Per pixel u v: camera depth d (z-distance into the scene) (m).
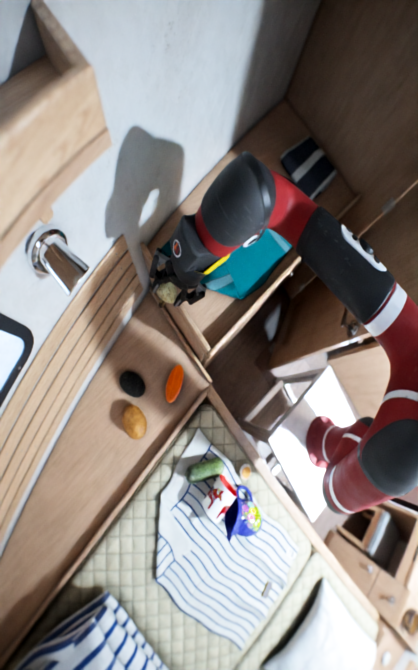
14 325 0.268
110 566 0.552
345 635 0.634
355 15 0.529
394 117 0.642
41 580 0.472
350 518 1.658
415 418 0.240
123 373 0.658
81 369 0.542
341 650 0.605
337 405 1.003
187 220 0.306
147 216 0.508
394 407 0.271
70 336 0.430
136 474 0.641
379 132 0.713
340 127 0.818
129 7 0.180
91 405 0.629
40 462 0.521
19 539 0.472
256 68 0.543
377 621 0.877
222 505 0.603
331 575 0.788
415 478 0.242
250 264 0.671
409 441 0.234
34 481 0.522
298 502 0.973
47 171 0.118
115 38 0.193
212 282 0.601
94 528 0.566
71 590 0.495
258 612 0.655
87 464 0.595
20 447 0.392
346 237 0.328
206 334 0.592
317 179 0.810
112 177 0.334
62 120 0.108
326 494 0.528
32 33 0.116
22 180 0.104
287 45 0.606
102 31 0.174
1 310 0.238
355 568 1.183
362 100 0.691
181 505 0.656
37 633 0.421
